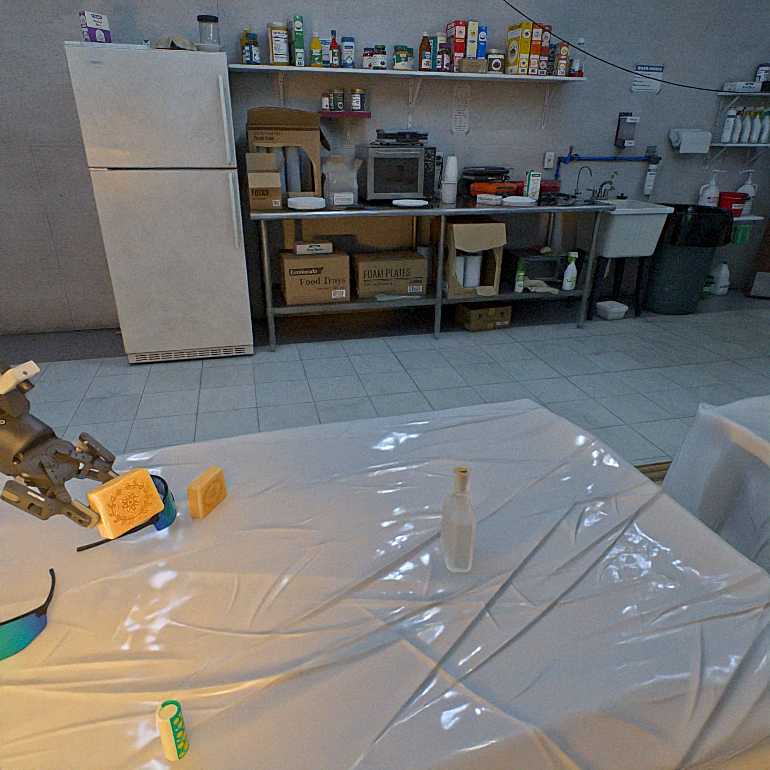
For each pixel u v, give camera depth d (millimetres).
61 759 606
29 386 665
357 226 4216
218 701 668
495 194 3901
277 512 994
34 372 667
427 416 1311
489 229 3653
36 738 626
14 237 3692
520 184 4076
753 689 685
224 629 763
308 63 3693
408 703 667
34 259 3775
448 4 3753
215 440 1191
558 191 4072
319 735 631
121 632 757
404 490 1059
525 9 3883
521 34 3678
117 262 3154
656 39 4190
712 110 4536
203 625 769
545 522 978
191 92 2904
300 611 793
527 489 1066
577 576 860
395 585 840
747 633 759
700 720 653
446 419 1293
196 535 936
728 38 4322
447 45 3616
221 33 3509
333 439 1217
